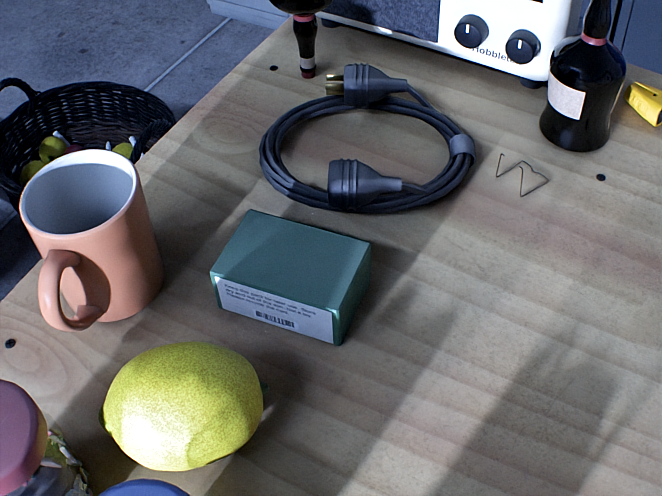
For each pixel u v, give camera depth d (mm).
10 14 2433
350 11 679
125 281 480
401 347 485
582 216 551
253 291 476
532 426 442
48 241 439
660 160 588
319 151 610
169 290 524
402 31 665
